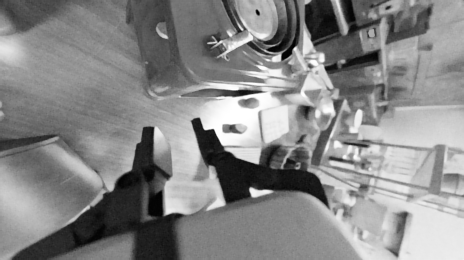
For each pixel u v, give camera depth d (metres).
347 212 1.664
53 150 0.172
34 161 0.149
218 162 0.073
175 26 0.130
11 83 0.224
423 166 0.992
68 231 0.056
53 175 0.160
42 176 0.151
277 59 0.610
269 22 0.203
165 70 0.190
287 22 0.221
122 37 0.296
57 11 0.241
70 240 0.054
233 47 0.143
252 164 0.075
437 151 0.694
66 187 0.167
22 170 0.139
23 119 0.236
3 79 0.219
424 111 3.313
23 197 0.135
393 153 3.282
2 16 0.184
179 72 0.168
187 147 0.419
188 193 0.443
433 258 2.336
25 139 0.204
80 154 0.283
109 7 0.278
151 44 0.251
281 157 0.601
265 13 0.196
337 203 1.059
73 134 0.273
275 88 0.240
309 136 0.834
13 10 0.216
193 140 0.427
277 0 0.203
